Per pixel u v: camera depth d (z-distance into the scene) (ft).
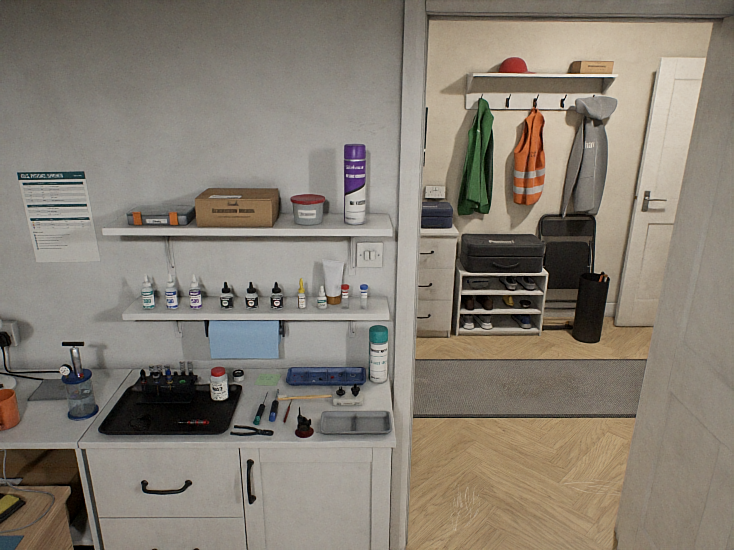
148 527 5.580
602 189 13.653
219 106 5.592
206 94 5.552
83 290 6.218
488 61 12.883
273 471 5.411
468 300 13.661
